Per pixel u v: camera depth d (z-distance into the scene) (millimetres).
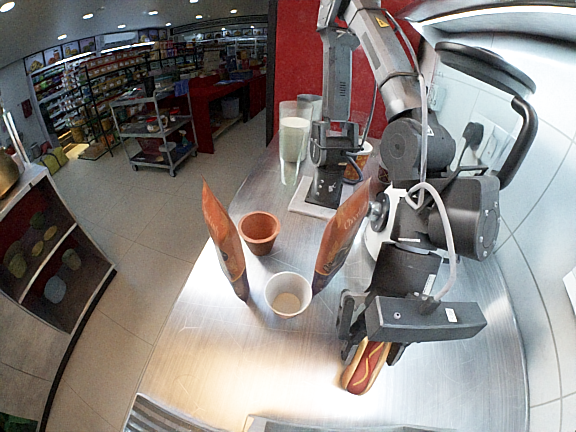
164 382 177
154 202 1657
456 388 162
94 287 856
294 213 444
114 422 382
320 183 423
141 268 1152
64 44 2163
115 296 958
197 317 261
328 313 282
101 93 1801
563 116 105
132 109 2477
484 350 196
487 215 117
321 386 199
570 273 79
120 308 909
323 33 273
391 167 198
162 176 1971
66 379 424
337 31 271
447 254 367
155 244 1319
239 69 2980
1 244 386
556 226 131
